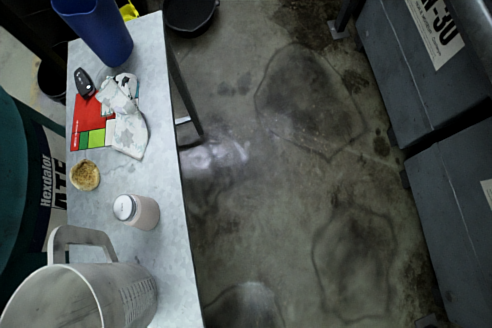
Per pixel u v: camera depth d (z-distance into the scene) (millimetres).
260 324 1047
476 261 784
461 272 856
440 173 894
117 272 336
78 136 512
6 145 432
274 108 1283
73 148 506
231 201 1177
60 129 681
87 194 483
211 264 1111
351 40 1383
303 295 1075
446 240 910
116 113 506
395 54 1034
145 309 369
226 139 1247
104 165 497
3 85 1347
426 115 915
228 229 1147
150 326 425
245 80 1323
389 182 1188
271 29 1400
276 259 1114
